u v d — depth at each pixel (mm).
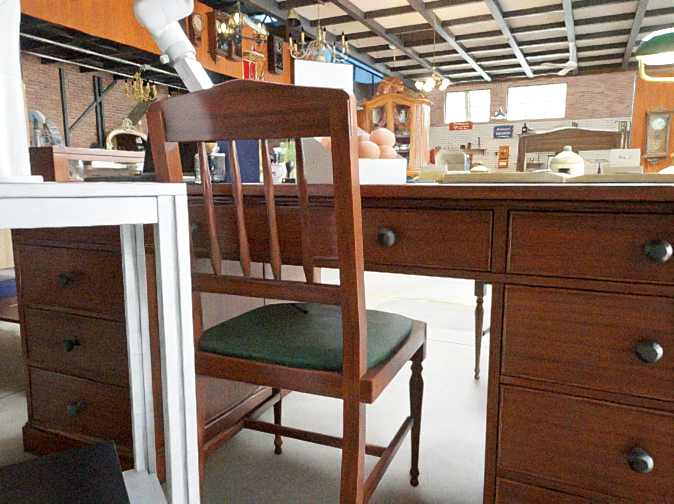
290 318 1179
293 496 1278
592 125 12391
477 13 8185
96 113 8278
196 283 1007
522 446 880
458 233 878
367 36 9101
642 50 1311
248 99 847
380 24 8706
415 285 3851
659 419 785
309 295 914
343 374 911
